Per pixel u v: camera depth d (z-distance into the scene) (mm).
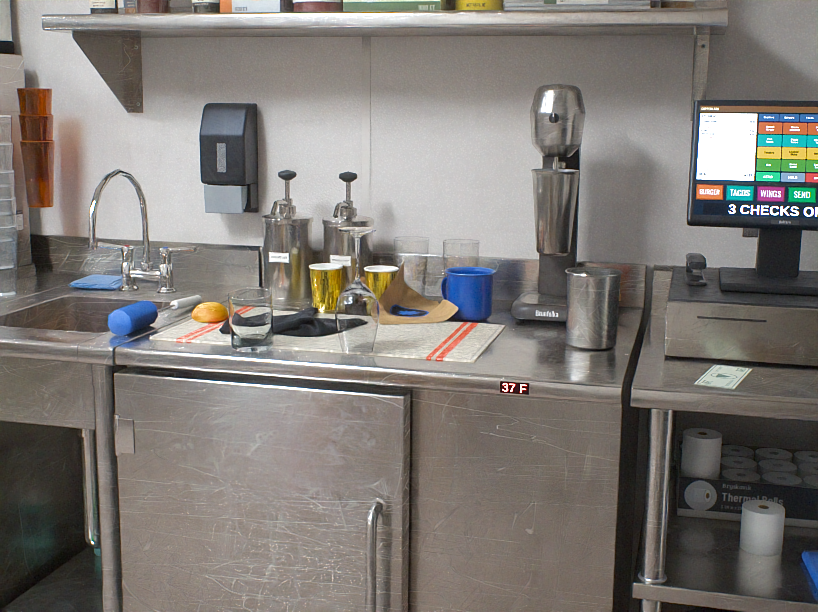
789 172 2074
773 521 2001
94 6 2577
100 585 2635
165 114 2772
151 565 2101
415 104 2601
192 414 2021
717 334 1981
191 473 2043
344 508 1974
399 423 1917
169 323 2283
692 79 2285
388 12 2278
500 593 1986
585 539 1927
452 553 1997
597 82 2484
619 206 2519
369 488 1954
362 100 2631
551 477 1923
